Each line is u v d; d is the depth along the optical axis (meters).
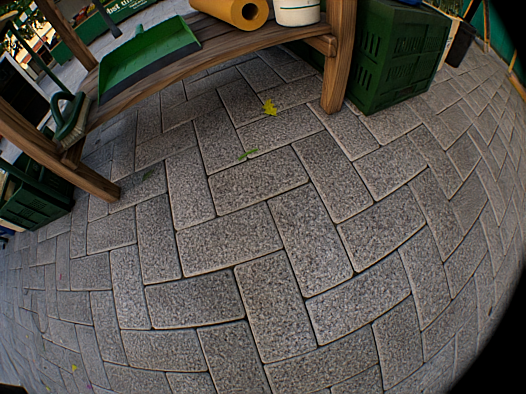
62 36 0.408
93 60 0.551
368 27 0.244
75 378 0.220
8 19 0.246
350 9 0.200
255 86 0.570
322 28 0.255
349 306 0.231
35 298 0.411
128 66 0.383
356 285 0.245
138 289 0.359
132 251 0.412
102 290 0.381
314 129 0.431
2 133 0.200
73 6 3.933
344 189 0.341
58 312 0.366
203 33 0.355
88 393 0.189
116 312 0.342
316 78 0.516
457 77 0.316
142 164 0.545
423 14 0.138
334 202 0.336
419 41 0.207
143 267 0.384
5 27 0.268
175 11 1.826
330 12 0.229
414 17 0.152
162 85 0.295
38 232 0.583
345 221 0.313
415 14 0.145
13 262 0.559
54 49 3.495
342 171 0.360
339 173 0.360
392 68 0.277
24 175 0.380
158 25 0.391
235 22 0.276
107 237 0.454
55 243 0.511
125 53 0.421
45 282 0.436
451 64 0.340
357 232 0.292
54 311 0.366
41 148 0.278
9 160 1.606
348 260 0.276
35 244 0.550
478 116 0.223
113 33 2.110
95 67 0.562
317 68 0.524
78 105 0.296
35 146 0.263
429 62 0.259
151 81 0.296
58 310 0.367
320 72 0.519
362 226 0.293
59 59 3.829
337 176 0.359
